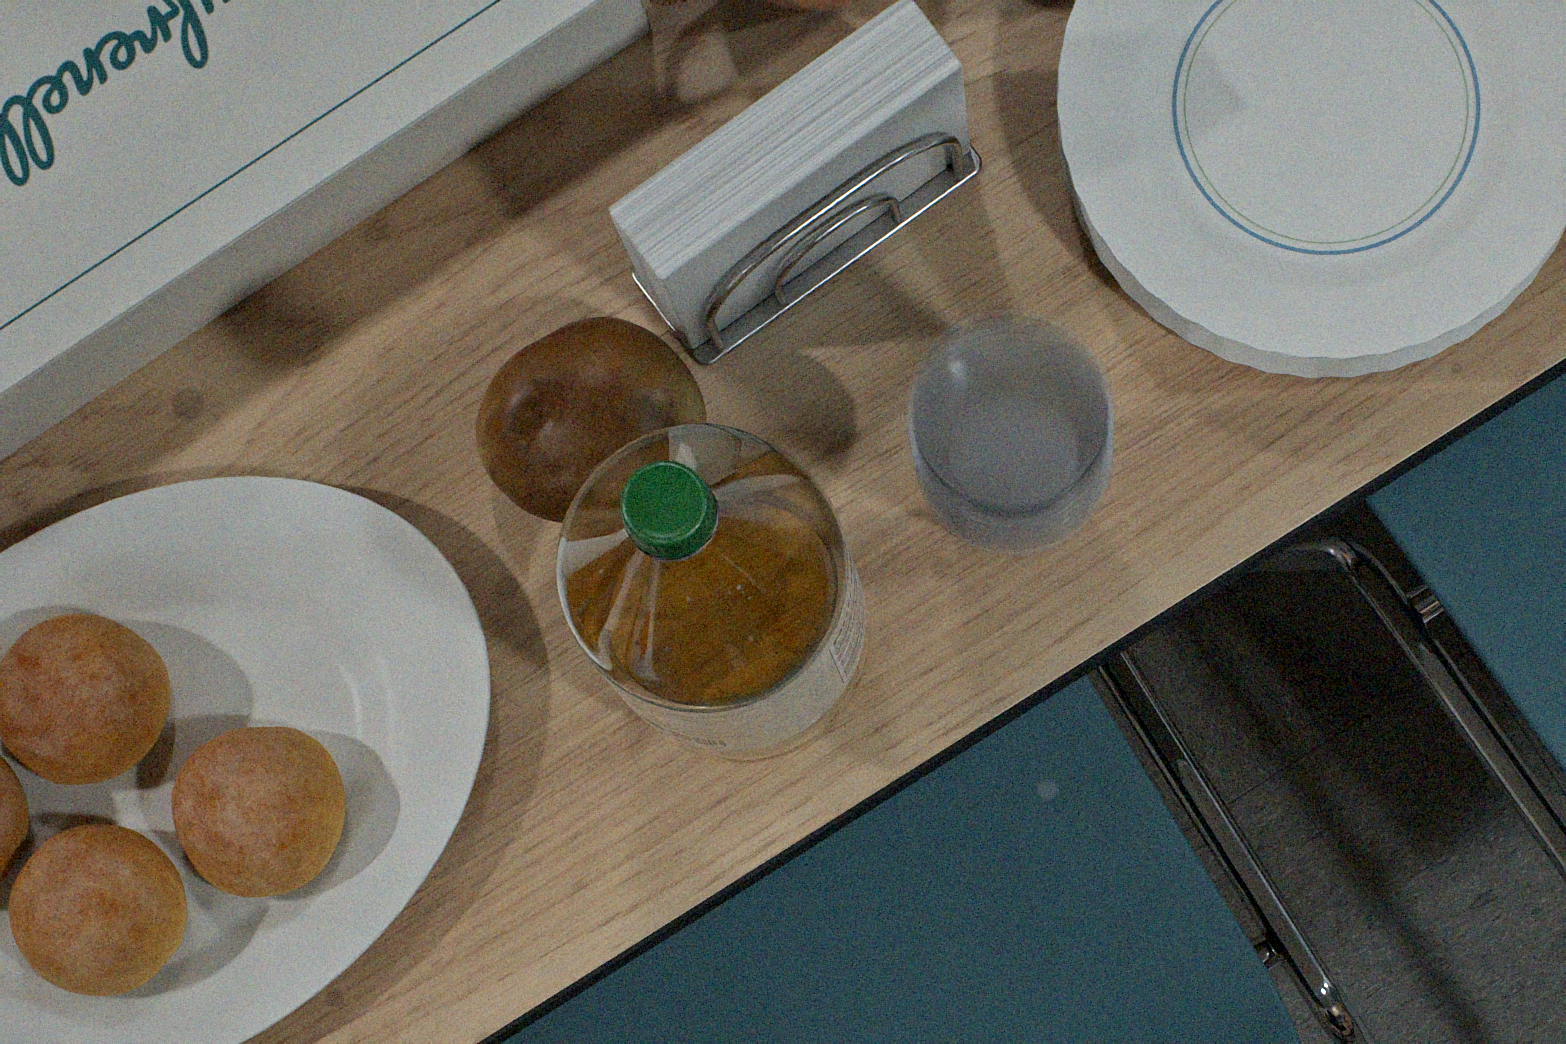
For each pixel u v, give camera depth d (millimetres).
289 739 1595
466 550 1637
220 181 1580
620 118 1657
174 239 1577
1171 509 1640
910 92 1527
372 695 1623
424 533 1638
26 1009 1606
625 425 1574
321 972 1599
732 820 1625
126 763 1603
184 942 1617
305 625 1630
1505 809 2371
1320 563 1979
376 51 1585
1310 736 2375
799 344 1647
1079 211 1618
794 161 1524
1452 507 1927
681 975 1909
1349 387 1645
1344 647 2381
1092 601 1636
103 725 1584
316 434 1643
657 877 1623
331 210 1616
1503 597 1922
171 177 1580
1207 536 1639
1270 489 1641
